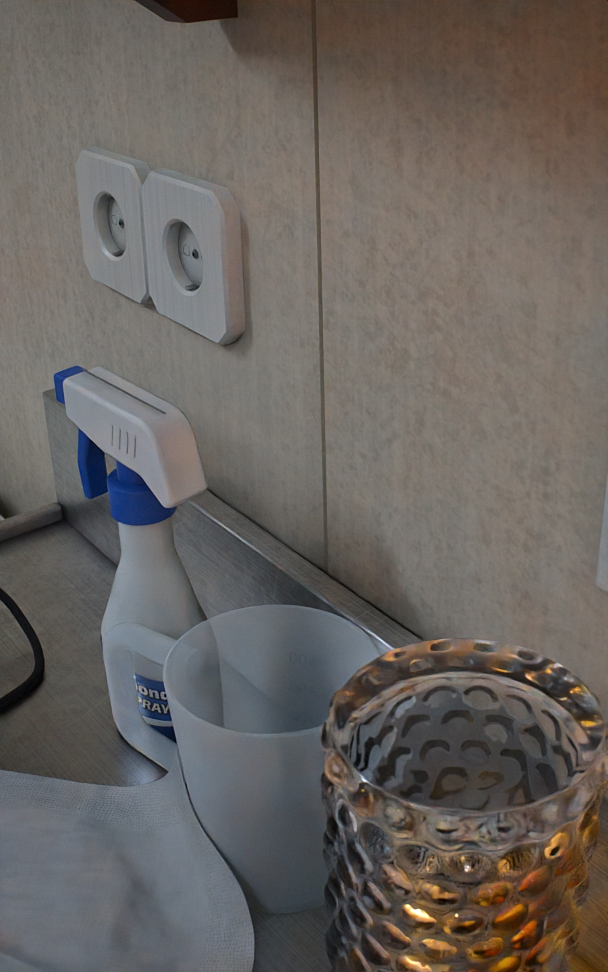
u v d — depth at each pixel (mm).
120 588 586
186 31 568
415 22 435
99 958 489
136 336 716
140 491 553
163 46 590
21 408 930
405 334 501
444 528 520
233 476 667
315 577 595
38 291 828
